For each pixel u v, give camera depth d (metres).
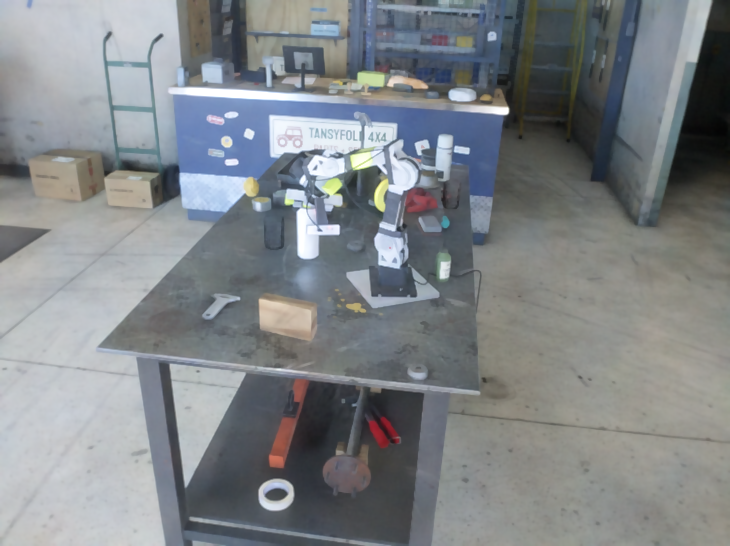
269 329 1.551
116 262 3.848
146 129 4.968
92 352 2.956
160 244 4.116
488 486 2.274
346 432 2.209
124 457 2.337
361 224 2.230
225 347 1.486
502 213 4.882
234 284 1.779
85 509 2.104
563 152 6.662
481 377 2.891
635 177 4.899
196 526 1.829
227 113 4.113
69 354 2.933
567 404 2.728
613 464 2.396
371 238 2.118
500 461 2.394
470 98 3.942
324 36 5.404
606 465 2.390
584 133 6.822
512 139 7.098
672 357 3.097
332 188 1.696
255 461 2.062
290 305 1.500
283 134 4.119
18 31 4.761
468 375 1.418
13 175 5.310
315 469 2.039
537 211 4.954
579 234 4.544
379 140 4.049
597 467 2.379
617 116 5.563
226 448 2.112
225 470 2.019
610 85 5.374
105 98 4.902
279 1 5.442
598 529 2.107
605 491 2.267
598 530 2.103
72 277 3.645
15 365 2.835
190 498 1.906
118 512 2.099
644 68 4.895
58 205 4.703
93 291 3.501
